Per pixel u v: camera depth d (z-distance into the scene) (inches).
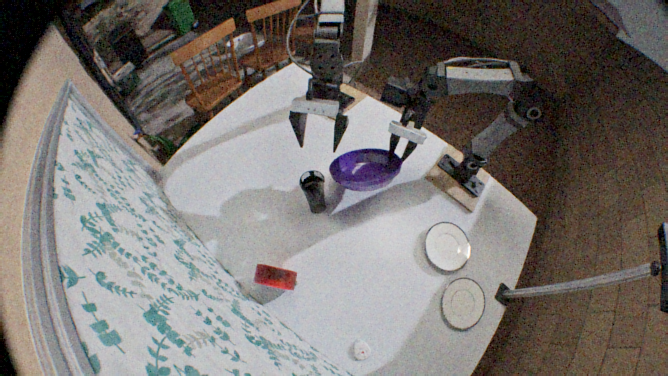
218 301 13.57
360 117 30.97
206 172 25.60
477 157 23.42
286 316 21.62
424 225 26.56
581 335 28.28
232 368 8.05
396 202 27.08
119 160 13.76
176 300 8.87
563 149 74.21
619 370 14.77
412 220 26.58
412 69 82.33
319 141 28.77
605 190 39.38
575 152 62.98
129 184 13.24
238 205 24.72
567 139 73.29
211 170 25.77
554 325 37.69
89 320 2.73
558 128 87.18
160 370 4.31
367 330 22.13
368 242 25.13
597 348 22.44
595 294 30.29
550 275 49.59
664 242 5.34
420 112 19.38
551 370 30.02
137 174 17.32
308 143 28.49
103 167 9.29
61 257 2.52
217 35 28.09
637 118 26.92
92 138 8.85
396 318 22.83
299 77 33.11
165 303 7.74
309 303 22.35
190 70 72.46
